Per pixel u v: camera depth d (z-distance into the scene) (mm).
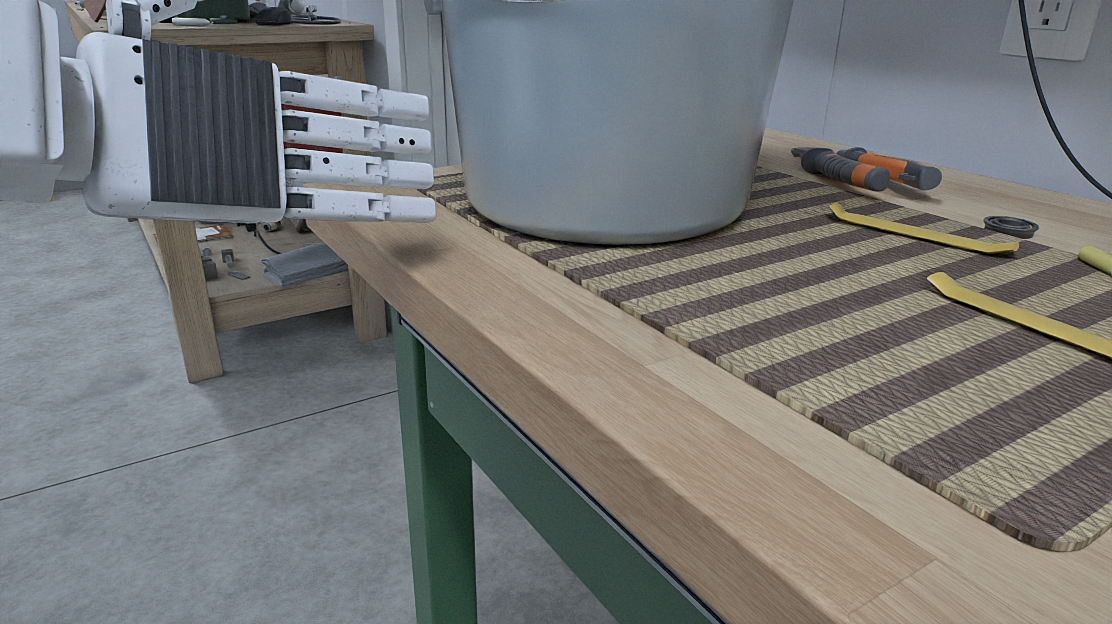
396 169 416
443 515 686
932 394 312
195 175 339
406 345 617
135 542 1454
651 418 299
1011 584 219
